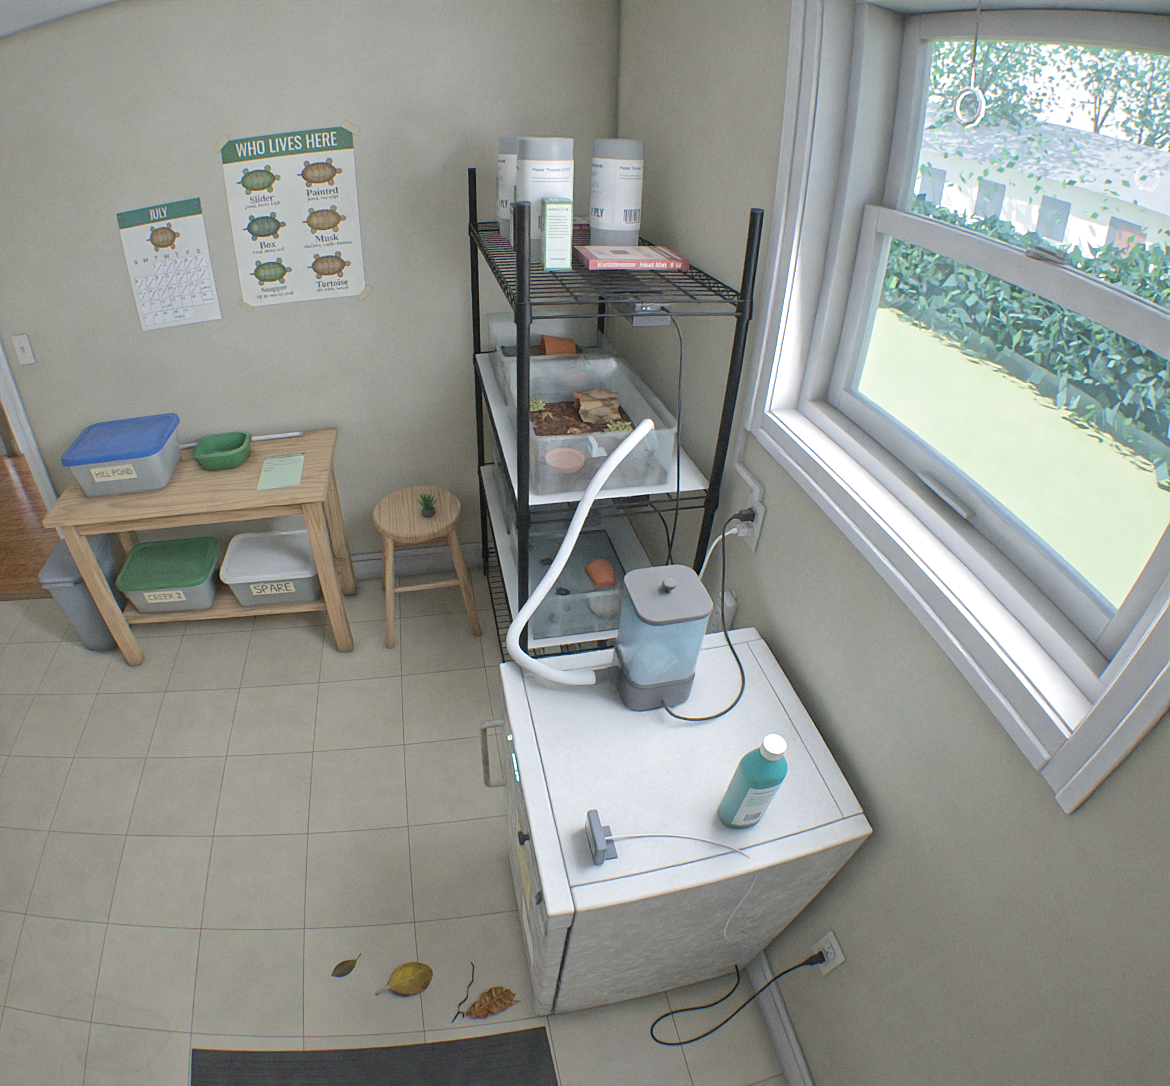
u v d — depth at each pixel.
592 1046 1.175
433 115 1.708
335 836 1.660
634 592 0.999
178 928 1.360
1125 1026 0.346
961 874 0.670
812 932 1.050
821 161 0.904
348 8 1.474
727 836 0.862
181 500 1.824
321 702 2.085
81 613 2.085
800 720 1.041
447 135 1.751
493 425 1.681
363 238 1.891
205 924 1.384
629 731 1.040
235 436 2.057
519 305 1.061
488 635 2.377
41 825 1.548
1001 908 0.585
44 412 1.977
